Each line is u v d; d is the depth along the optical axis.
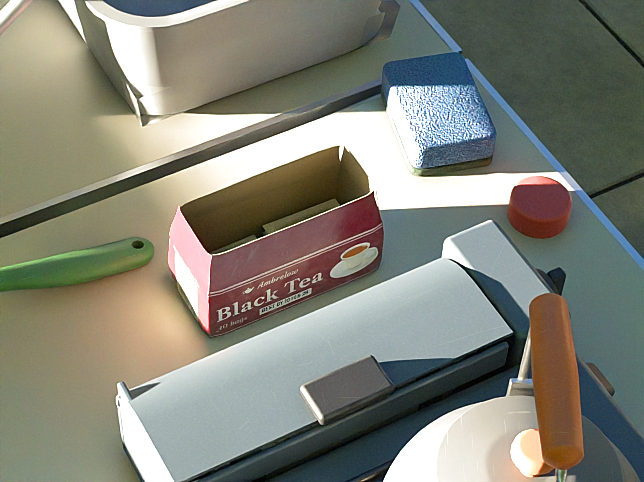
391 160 1.120
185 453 0.844
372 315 0.912
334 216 0.984
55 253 1.052
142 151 1.117
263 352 0.893
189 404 0.865
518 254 0.949
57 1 1.220
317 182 1.050
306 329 0.907
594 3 2.453
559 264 1.061
